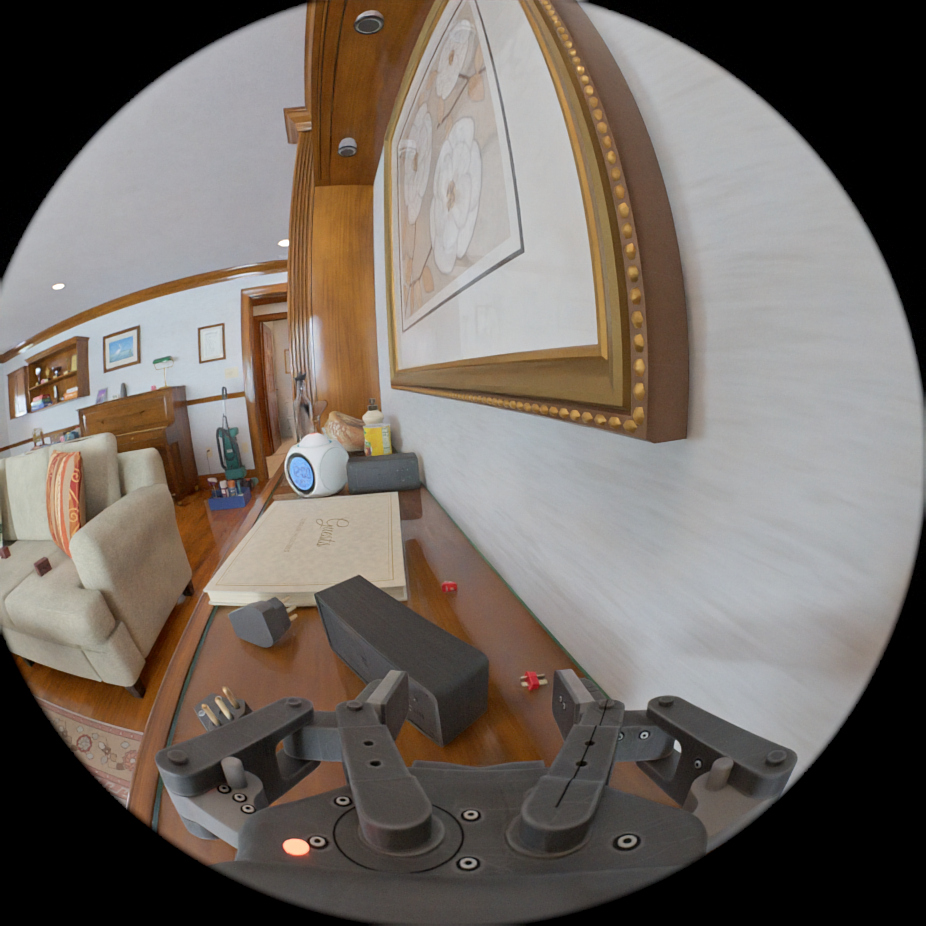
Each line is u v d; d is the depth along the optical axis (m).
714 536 0.134
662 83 0.076
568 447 0.254
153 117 0.519
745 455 0.115
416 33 0.348
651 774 0.056
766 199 0.068
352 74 0.487
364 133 0.805
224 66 0.445
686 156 0.095
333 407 1.384
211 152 1.011
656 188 0.110
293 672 0.250
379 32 0.330
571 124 0.126
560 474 0.268
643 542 0.184
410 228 0.551
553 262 0.194
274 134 1.063
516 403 0.246
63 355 2.286
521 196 0.207
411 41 0.379
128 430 2.589
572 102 0.106
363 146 0.888
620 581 0.205
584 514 0.242
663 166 0.111
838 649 0.055
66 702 0.446
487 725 0.201
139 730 0.548
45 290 1.293
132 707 0.628
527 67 0.136
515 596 0.364
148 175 0.921
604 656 0.219
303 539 0.464
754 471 0.111
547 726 0.193
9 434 1.996
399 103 0.489
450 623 0.326
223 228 1.963
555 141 0.151
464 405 0.465
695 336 0.132
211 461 3.308
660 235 0.115
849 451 0.063
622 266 0.127
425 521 0.582
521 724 0.198
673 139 0.095
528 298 0.231
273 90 0.723
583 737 0.057
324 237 1.206
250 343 3.190
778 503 0.098
